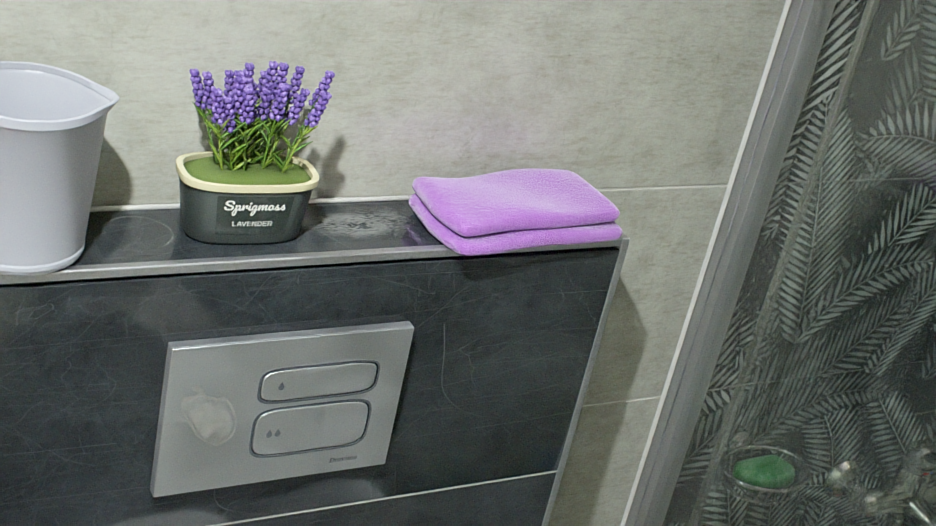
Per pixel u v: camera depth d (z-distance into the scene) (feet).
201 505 4.537
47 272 3.827
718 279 5.635
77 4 3.907
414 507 5.024
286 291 4.278
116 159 4.197
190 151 4.304
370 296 4.447
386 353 4.536
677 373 5.884
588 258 4.829
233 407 4.342
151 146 4.232
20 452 4.102
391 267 4.430
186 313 4.142
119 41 4.019
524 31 4.685
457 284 4.598
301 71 4.174
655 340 5.769
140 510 4.425
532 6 4.651
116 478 4.318
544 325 4.886
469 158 4.838
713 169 5.439
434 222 4.525
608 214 4.747
